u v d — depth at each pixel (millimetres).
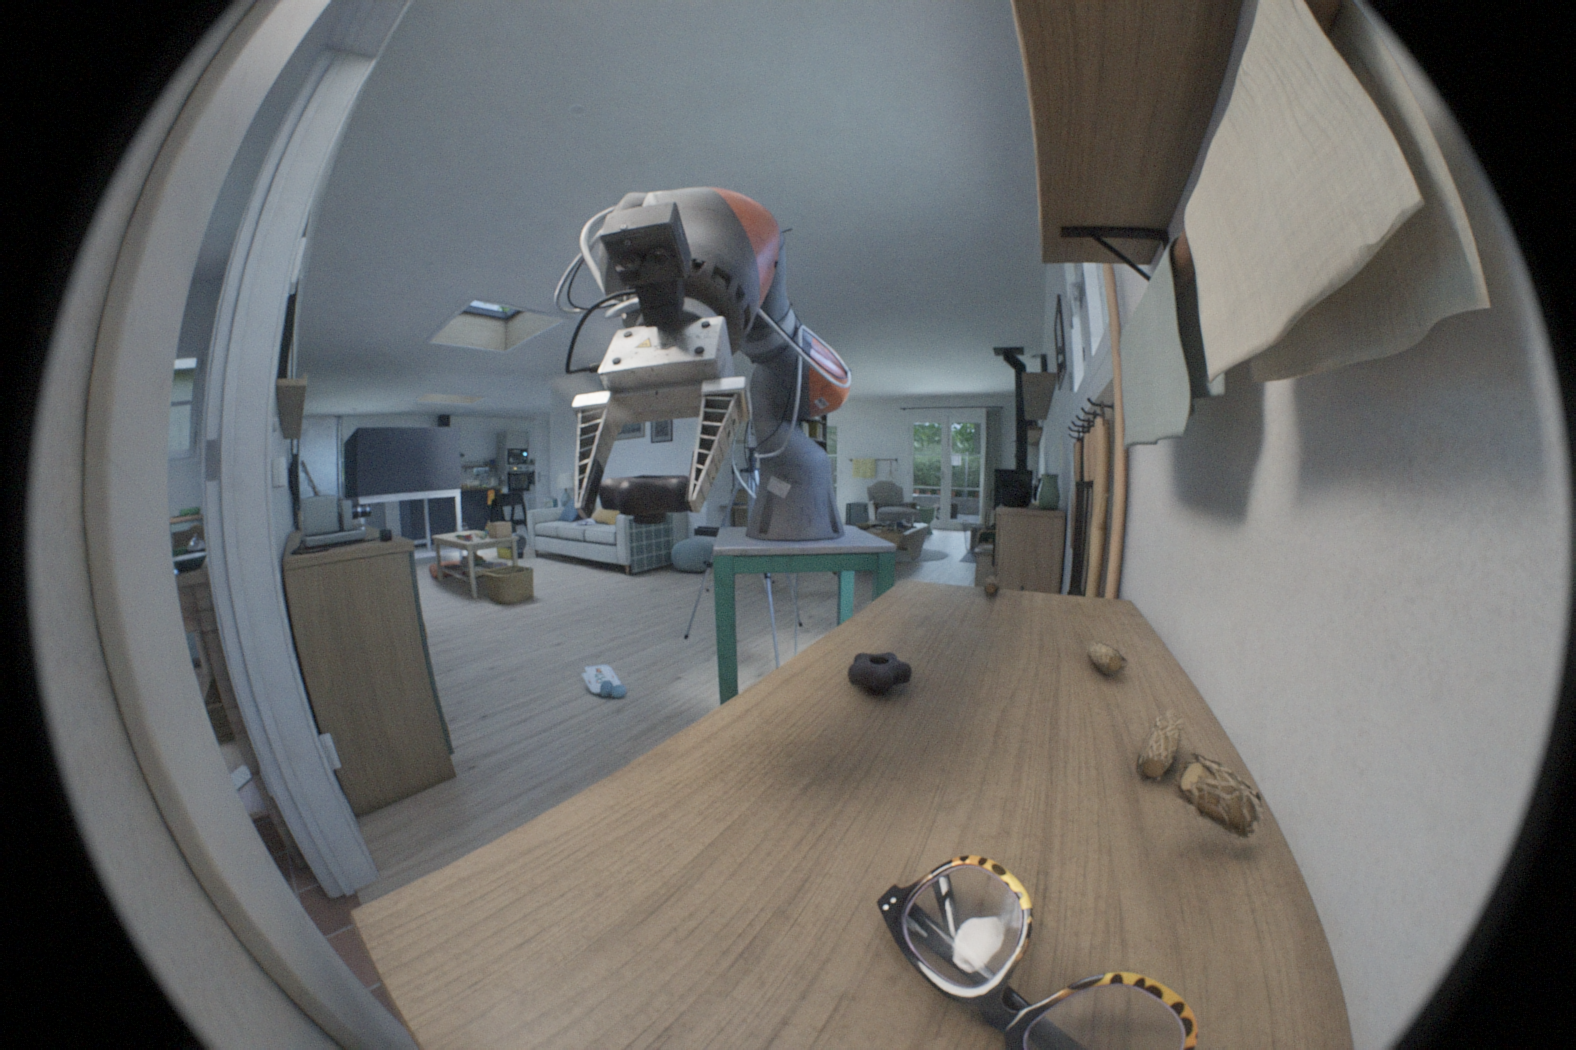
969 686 363
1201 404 354
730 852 186
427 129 990
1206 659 319
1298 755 142
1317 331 102
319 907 430
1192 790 131
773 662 2293
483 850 158
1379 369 86
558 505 6241
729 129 1503
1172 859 140
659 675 2088
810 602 3439
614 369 244
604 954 119
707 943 132
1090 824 182
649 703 1802
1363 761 83
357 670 859
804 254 2823
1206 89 138
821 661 428
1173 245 230
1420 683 57
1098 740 258
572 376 5804
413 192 1358
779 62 1103
